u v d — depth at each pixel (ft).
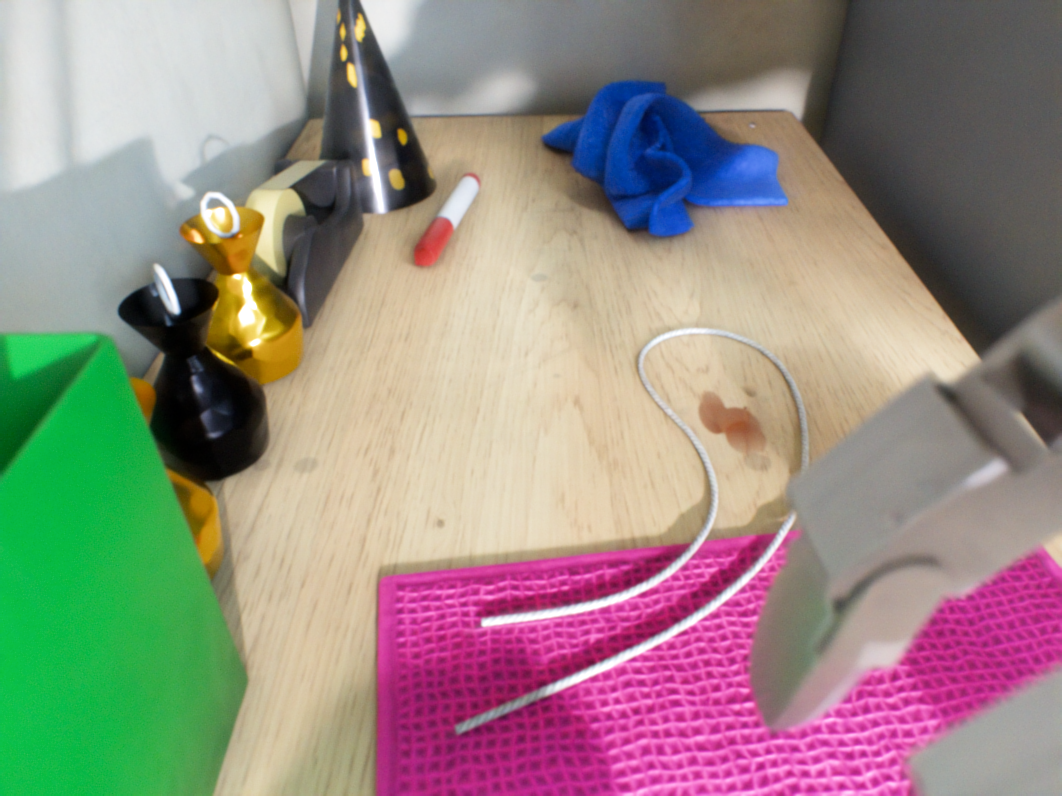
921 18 2.091
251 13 2.240
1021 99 1.663
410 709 0.997
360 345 1.650
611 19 2.619
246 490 1.320
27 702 0.591
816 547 0.475
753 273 1.859
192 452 1.277
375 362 1.602
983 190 1.809
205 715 0.898
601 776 0.927
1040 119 1.601
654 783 0.919
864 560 0.444
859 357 1.589
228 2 2.074
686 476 1.329
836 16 2.615
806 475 0.512
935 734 0.961
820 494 0.494
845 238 1.989
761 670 0.569
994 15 1.758
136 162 1.589
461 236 2.032
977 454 0.419
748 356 1.598
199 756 0.881
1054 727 0.326
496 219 2.106
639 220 2.026
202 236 1.464
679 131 2.078
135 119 1.588
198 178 1.876
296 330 1.535
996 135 1.755
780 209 2.126
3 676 0.565
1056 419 0.440
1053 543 1.204
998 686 1.009
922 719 0.976
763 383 1.527
